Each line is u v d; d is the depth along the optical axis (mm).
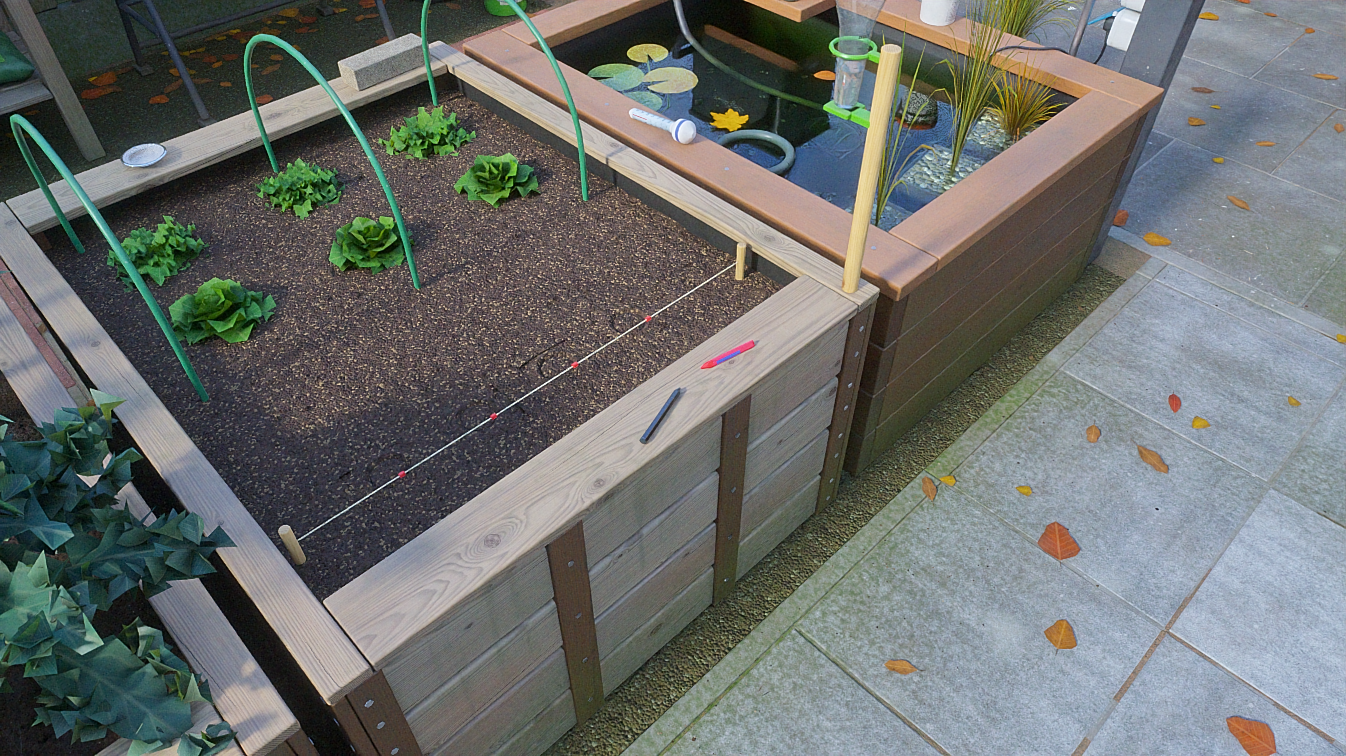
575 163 1940
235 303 1585
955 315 1891
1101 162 2059
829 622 1731
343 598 1108
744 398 1380
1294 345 2274
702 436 1358
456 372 1495
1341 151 2920
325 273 1669
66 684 962
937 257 1637
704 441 1371
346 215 1799
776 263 1600
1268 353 2254
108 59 3346
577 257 1709
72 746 1056
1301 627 1722
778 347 1423
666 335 1550
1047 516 1905
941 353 1955
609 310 1600
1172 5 1995
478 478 1338
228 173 1918
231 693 1022
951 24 2315
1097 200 2195
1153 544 1855
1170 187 2774
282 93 3195
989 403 2136
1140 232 2611
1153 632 1715
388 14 3655
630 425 1307
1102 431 2073
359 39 3496
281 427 1405
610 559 1356
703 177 1820
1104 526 1887
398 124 2054
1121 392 2160
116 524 986
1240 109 3108
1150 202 2717
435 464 1353
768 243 1613
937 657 1679
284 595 1111
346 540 1259
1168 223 2642
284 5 3693
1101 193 2188
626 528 1338
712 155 1876
